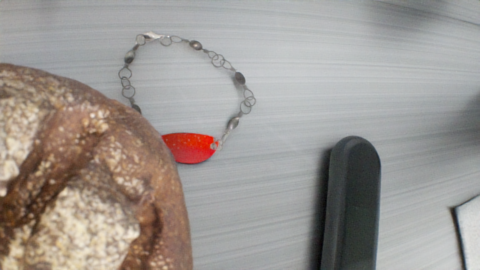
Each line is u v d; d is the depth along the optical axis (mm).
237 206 183
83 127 80
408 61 264
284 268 184
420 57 272
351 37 246
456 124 269
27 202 67
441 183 245
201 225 174
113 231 67
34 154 68
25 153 64
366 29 255
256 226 184
